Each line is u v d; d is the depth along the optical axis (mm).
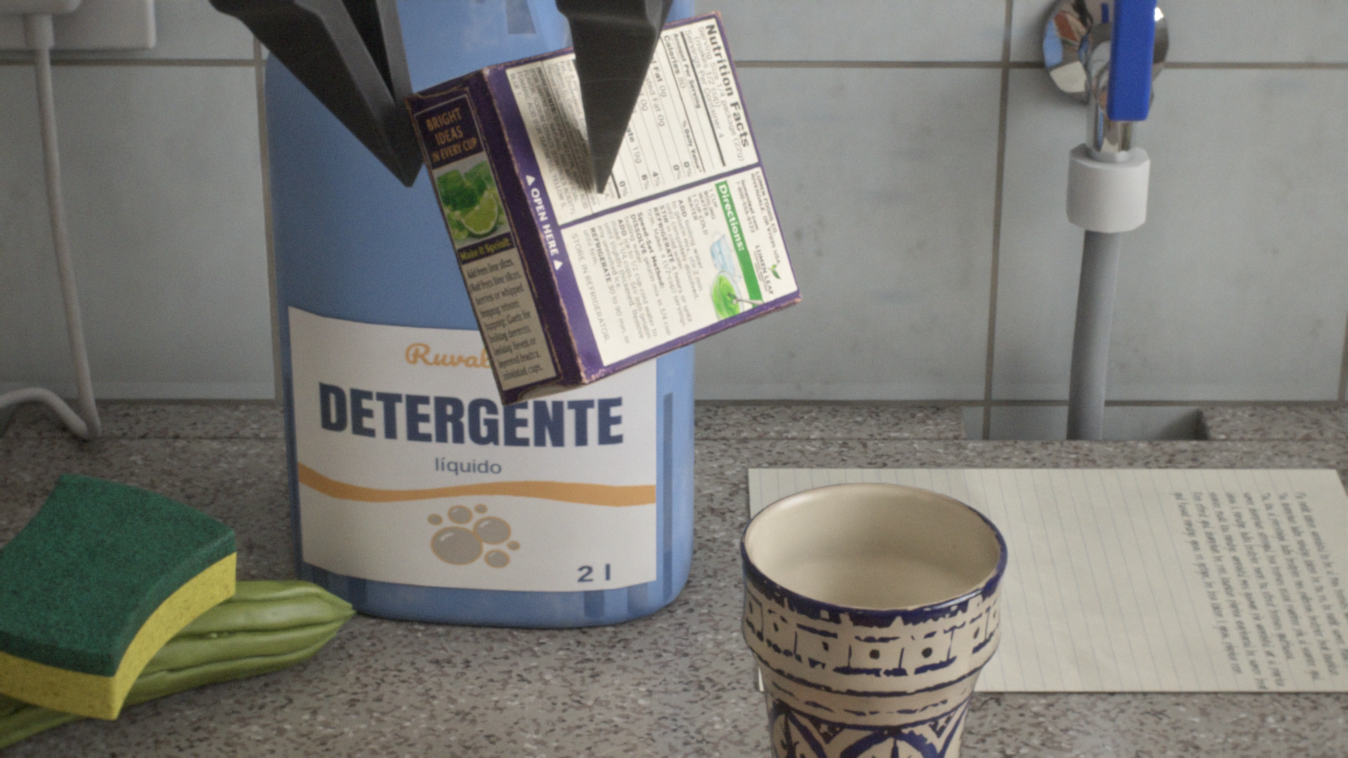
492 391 1019
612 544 1046
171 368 1223
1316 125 1180
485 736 999
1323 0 1157
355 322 1016
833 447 1195
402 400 1025
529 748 992
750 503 1149
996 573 851
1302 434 1208
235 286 1207
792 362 1224
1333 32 1163
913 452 1192
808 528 900
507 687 1027
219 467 1177
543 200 635
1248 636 1059
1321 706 1019
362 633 1060
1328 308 1215
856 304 1213
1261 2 1158
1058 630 1062
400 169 651
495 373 649
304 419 1044
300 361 1034
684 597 1085
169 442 1196
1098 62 1119
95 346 1219
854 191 1191
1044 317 1216
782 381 1228
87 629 947
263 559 1109
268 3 605
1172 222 1198
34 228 1196
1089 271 1170
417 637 1058
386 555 1053
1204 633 1061
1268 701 1021
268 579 1095
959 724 875
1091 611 1074
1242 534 1128
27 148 1181
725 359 1223
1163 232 1200
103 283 1206
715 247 675
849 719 854
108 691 945
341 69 627
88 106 1173
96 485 1014
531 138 636
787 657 851
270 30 621
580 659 1044
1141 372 1227
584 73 612
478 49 972
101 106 1173
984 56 1166
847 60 1167
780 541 893
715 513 1144
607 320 642
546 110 641
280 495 1155
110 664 939
